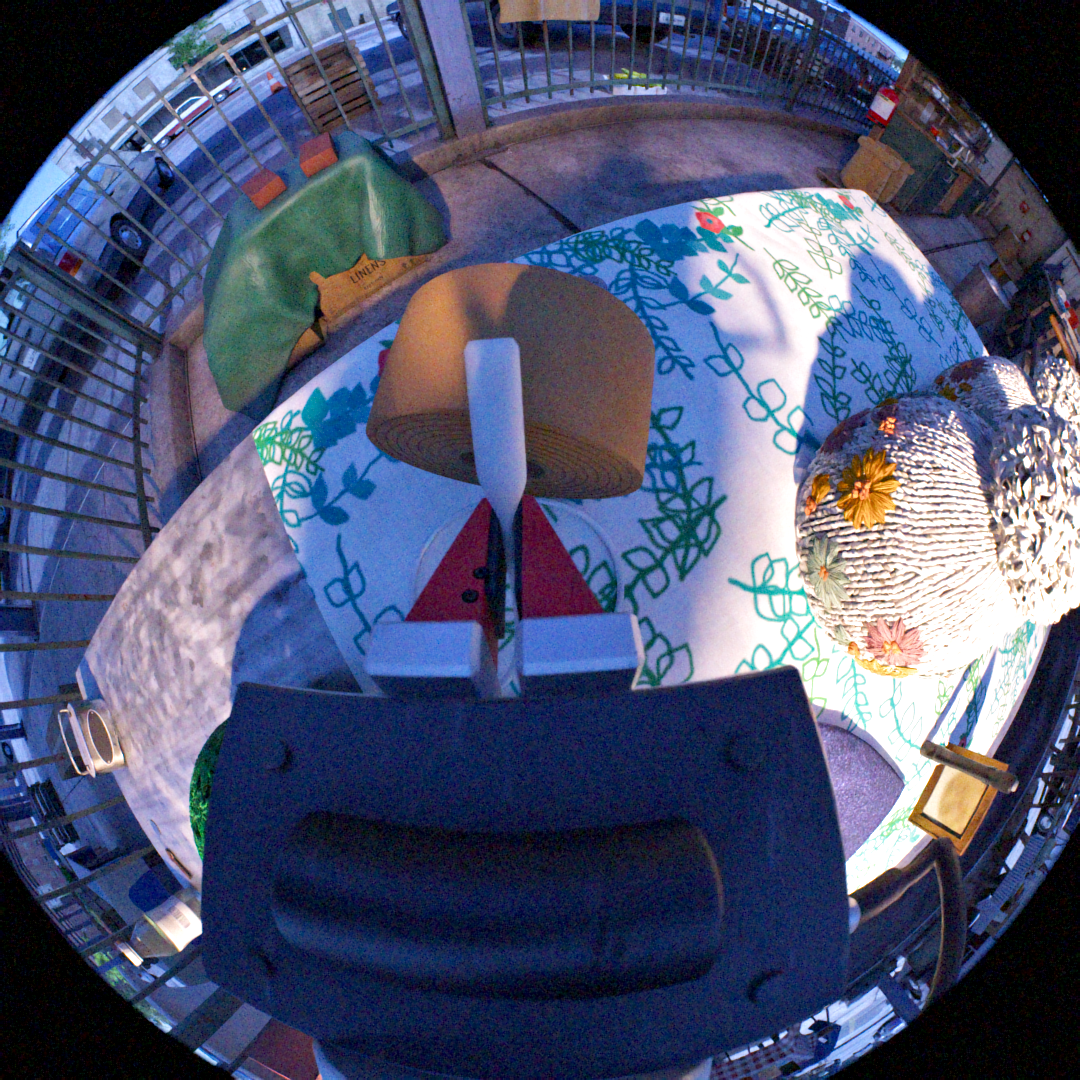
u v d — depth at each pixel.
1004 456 0.065
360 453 0.241
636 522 0.225
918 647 0.118
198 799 0.116
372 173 0.630
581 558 0.225
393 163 0.832
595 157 1.152
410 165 1.106
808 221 0.238
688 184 1.109
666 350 0.233
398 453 0.178
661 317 0.236
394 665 0.066
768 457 0.222
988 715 0.173
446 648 0.069
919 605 0.116
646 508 0.225
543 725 0.056
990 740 0.166
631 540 0.224
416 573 0.228
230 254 0.625
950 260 0.992
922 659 0.121
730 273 0.237
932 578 0.106
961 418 0.099
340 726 0.056
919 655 0.119
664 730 0.054
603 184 1.127
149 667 0.243
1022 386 0.086
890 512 0.127
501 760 0.053
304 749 0.053
